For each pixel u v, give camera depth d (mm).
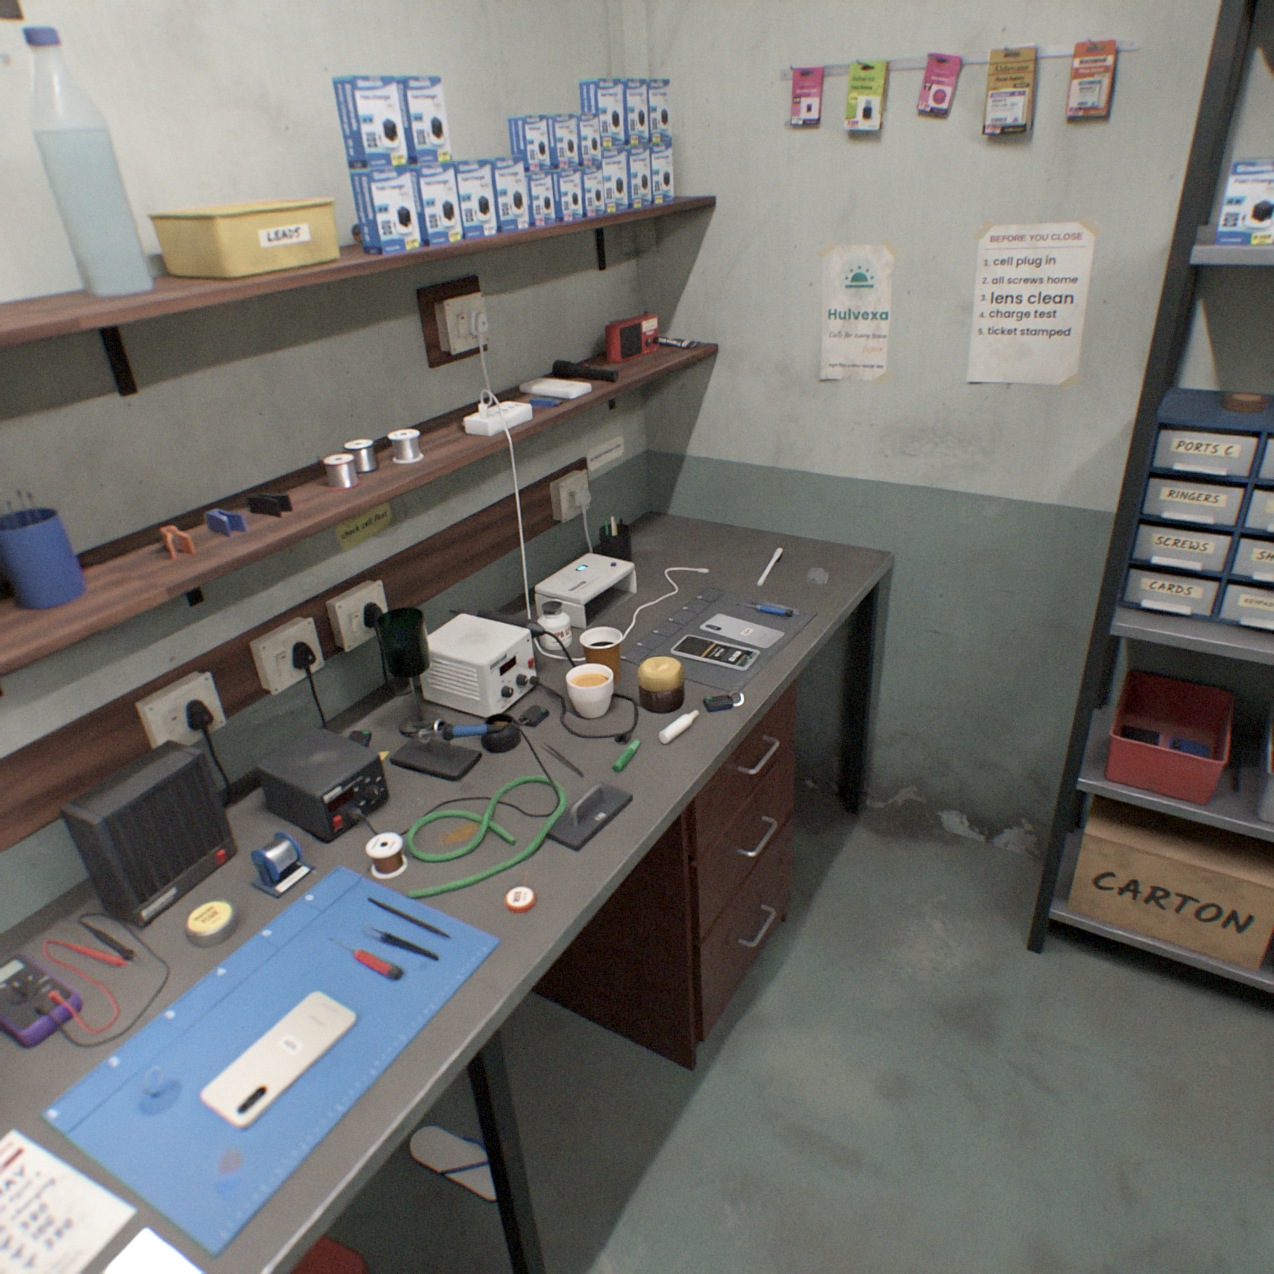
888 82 1783
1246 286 1631
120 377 1242
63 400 1193
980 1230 1596
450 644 1663
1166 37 1541
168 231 1182
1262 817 1725
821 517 2271
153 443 1307
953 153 1778
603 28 1946
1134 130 1617
